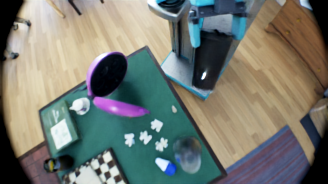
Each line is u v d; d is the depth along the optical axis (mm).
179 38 1158
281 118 1298
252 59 1505
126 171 662
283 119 1293
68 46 1838
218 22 923
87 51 1771
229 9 238
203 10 256
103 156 679
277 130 1272
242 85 1437
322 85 1208
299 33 1218
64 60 1777
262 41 1554
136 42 1725
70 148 721
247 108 1366
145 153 678
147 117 727
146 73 799
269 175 1162
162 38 1701
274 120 1302
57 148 685
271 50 1511
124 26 1819
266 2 1711
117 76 726
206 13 260
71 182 655
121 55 672
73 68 1722
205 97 1302
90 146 714
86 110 766
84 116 765
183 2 607
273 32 1497
